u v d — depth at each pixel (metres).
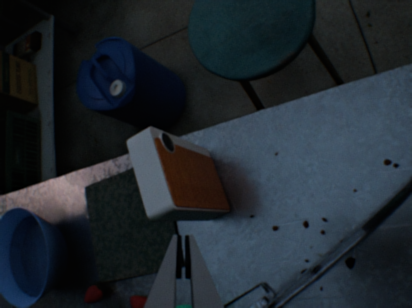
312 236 0.356
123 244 0.459
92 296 0.446
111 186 0.484
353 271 0.331
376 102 0.347
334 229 0.347
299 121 0.383
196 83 1.501
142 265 0.440
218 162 0.420
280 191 0.380
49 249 0.454
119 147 1.638
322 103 0.374
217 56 0.773
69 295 0.495
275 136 0.393
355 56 1.210
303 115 0.382
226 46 0.768
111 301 0.459
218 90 1.447
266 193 0.387
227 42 0.768
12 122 1.475
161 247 0.432
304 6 0.697
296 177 0.375
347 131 0.357
